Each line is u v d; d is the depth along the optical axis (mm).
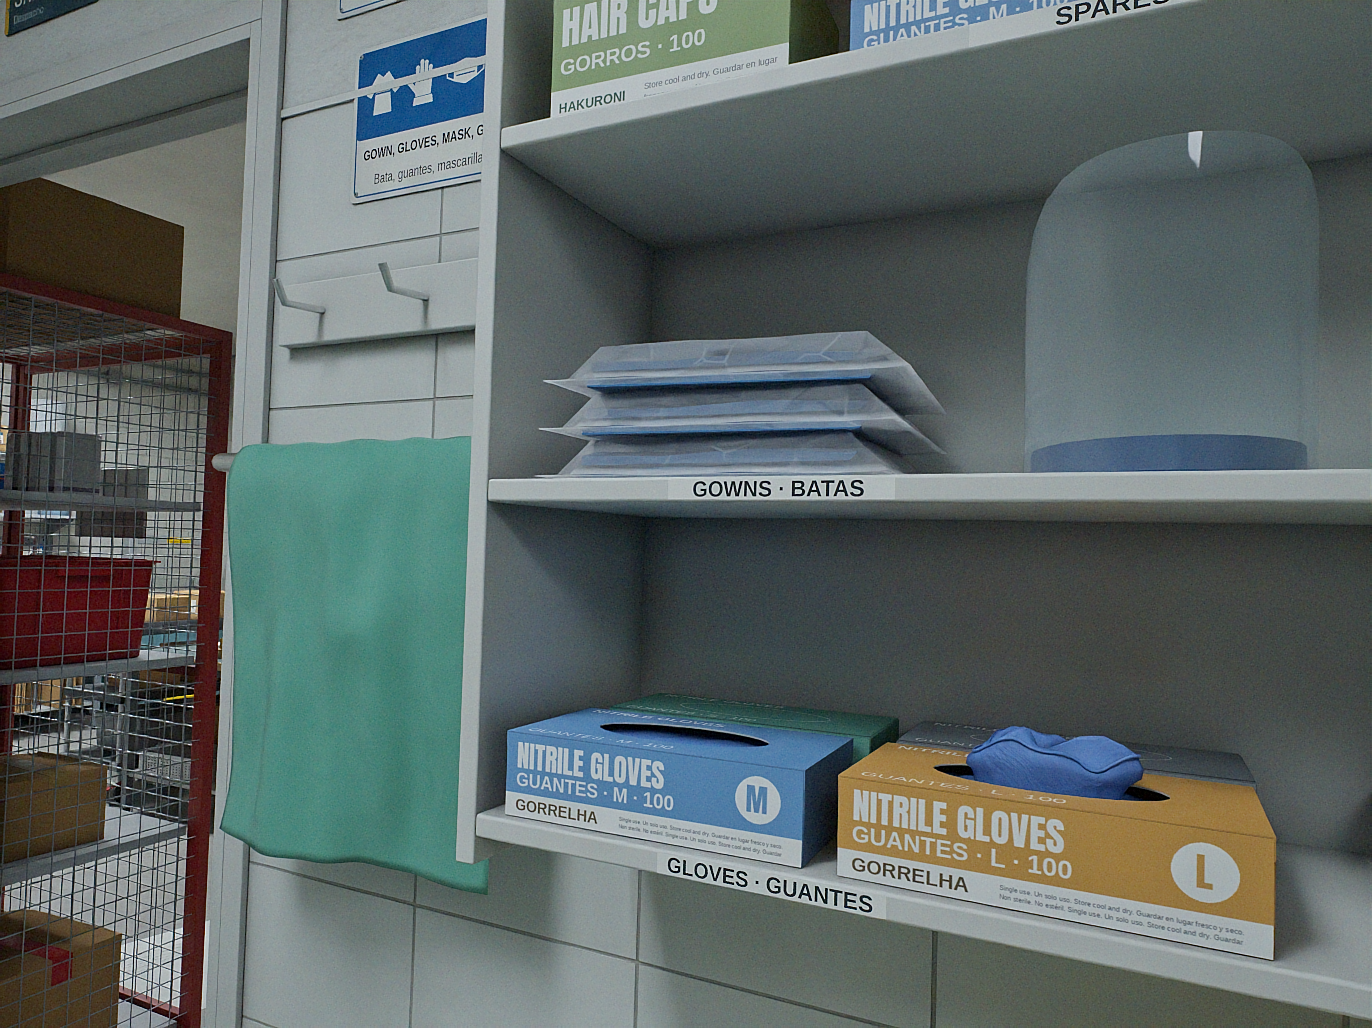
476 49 1088
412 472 944
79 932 2292
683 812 641
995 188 772
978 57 572
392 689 938
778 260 897
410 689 940
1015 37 552
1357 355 686
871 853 582
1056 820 533
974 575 802
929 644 816
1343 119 637
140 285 2254
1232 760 672
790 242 892
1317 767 686
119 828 2196
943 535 815
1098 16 532
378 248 1149
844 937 850
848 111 646
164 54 1339
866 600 843
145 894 3490
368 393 1146
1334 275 694
